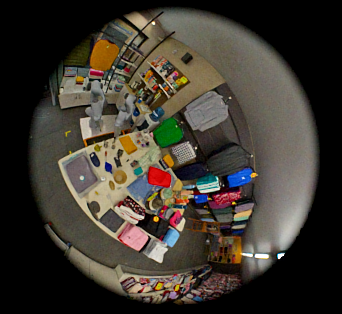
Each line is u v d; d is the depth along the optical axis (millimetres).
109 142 780
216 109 856
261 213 631
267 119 358
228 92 797
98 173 559
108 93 1042
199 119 1041
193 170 1604
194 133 1475
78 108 612
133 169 980
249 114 689
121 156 887
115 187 675
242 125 939
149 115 1403
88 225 364
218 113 870
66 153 431
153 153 1392
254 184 1164
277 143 305
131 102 646
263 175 725
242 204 1156
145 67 1054
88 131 597
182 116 1389
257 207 887
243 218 1318
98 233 415
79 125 691
